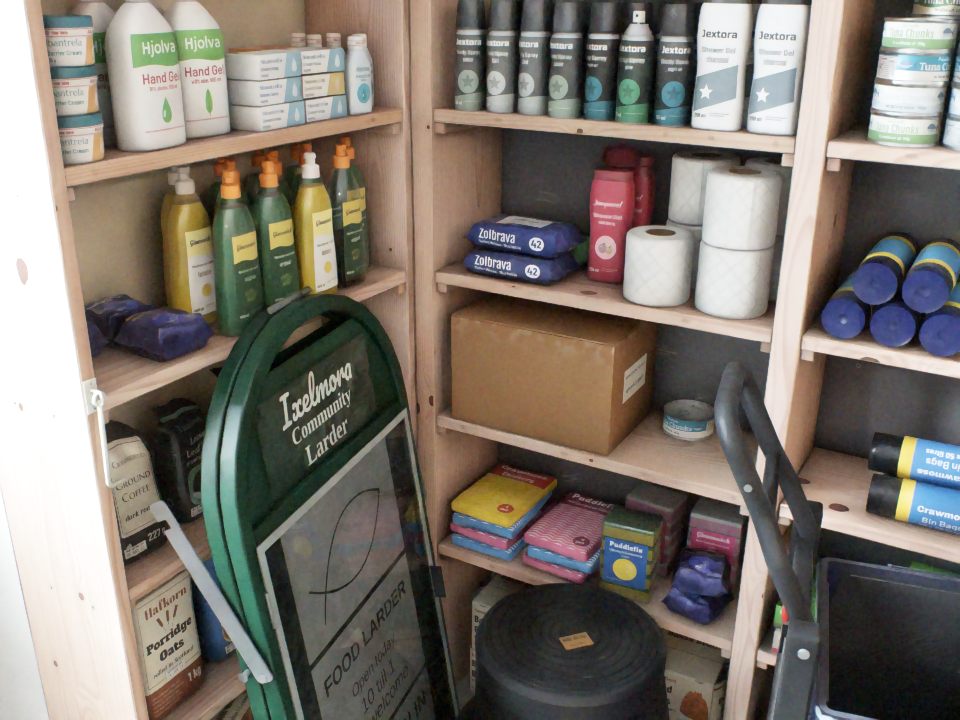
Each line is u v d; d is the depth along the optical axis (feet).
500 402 5.216
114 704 4.067
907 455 4.336
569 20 4.350
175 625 4.335
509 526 5.493
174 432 4.204
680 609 5.068
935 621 4.046
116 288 4.274
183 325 3.901
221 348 4.054
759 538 3.297
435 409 5.441
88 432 3.522
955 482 4.255
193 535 4.246
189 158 3.700
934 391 4.710
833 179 4.184
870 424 4.928
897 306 4.009
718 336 5.209
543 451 5.148
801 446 4.797
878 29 4.334
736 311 4.394
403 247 5.112
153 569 3.994
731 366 3.604
